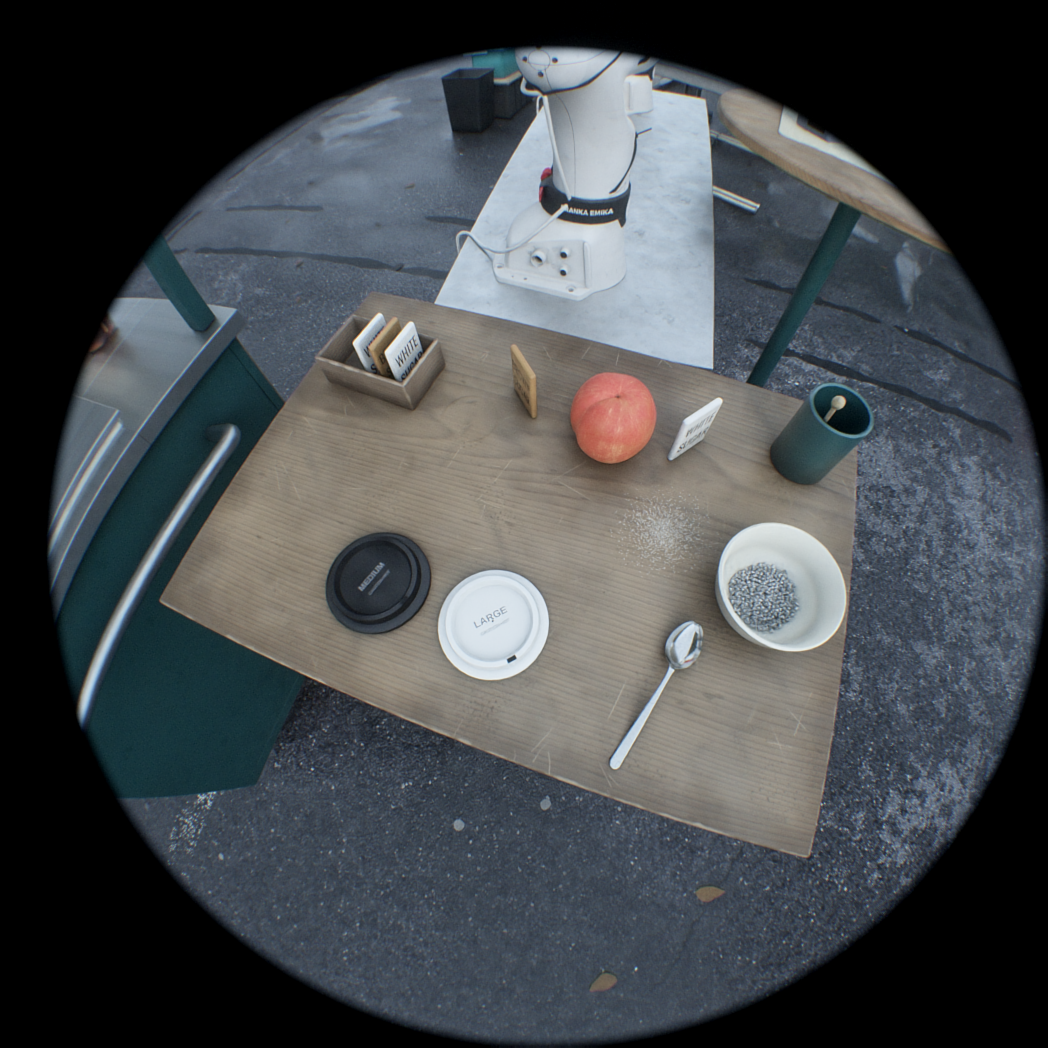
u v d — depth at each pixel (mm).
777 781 332
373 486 435
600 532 416
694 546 411
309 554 407
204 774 824
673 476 440
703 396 480
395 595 380
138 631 606
